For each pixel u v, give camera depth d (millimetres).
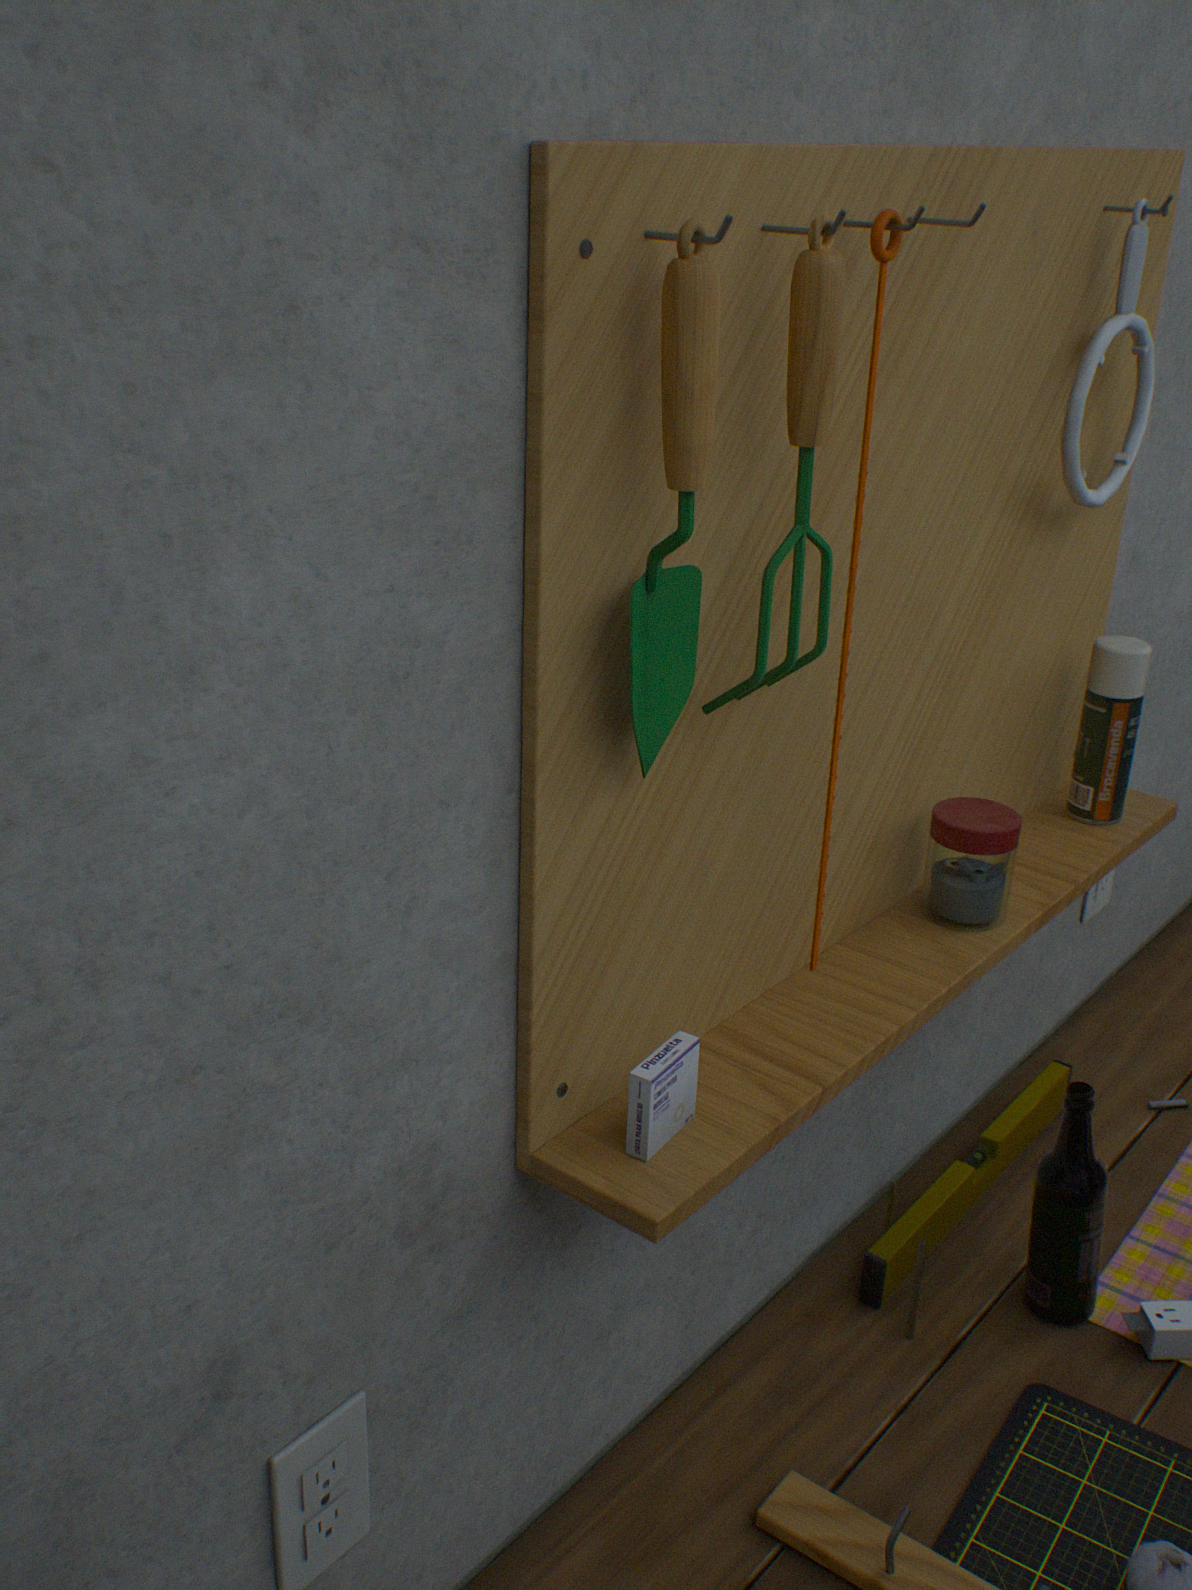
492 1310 1024
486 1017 929
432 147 710
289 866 767
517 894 918
